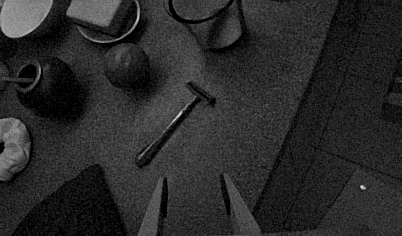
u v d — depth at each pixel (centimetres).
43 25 53.2
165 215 20.3
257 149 37.5
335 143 112.7
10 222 51.5
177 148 42.0
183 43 45.9
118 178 44.8
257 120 38.4
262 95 38.9
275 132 37.1
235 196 19.2
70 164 49.2
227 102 40.7
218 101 41.2
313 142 116.3
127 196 43.4
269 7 41.5
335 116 115.0
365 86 112.6
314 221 109.2
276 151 36.5
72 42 56.2
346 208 104.5
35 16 60.4
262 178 36.4
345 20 82.3
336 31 73.4
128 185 43.8
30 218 48.1
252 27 41.8
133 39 50.2
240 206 18.0
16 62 61.6
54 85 45.8
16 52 62.4
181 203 39.8
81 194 45.0
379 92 109.9
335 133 113.6
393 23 113.5
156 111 44.9
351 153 109.4
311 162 114.9
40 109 46.9
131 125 46.2
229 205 19.5
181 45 46.0
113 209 42.8
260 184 36.3
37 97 45.8
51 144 52.0
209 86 42.3
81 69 53.5
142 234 16.6
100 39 51.2
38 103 46.3
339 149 111.6
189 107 42.2
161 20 48.8
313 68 37.0
